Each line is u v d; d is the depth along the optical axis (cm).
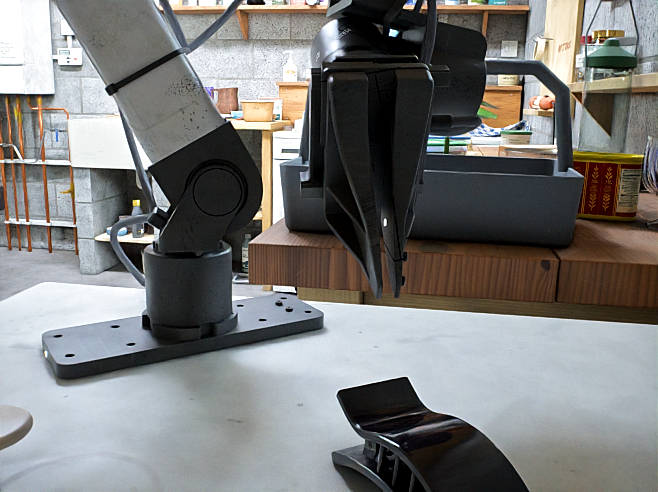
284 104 366.7
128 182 409.6
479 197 66.1
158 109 41.5
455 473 24.9
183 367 42.7
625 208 81.3
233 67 382.7
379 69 35.5
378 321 52.3
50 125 410.2
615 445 33.9
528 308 68.6
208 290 44.8
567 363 44.6
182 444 33.2
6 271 375.0
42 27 386.4
